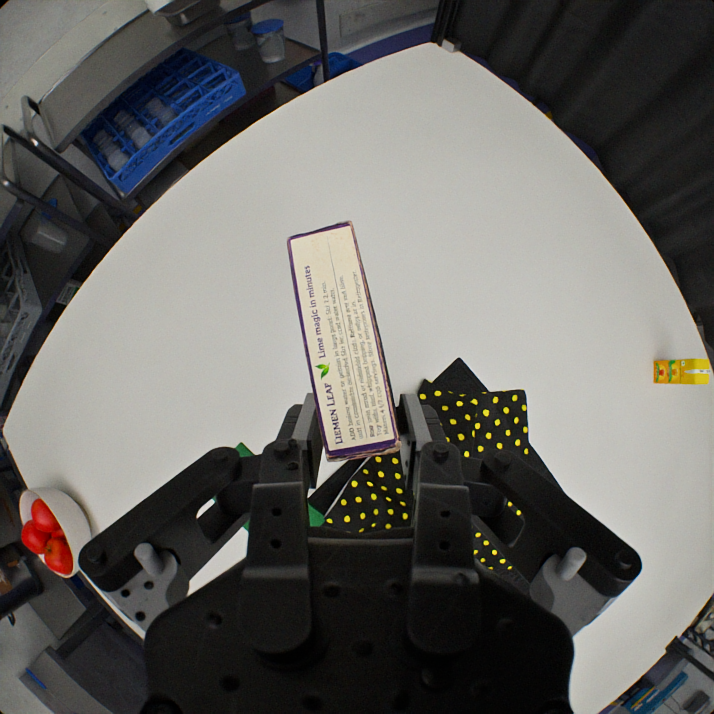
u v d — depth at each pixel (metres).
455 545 0.054
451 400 0.378
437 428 0.113
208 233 0.400
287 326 0.396
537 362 0.399
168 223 0.400
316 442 0.111
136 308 0.394
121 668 0.500
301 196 0.404
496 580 0.051
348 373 0.111
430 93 0.419
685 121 0.190
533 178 0.413
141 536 0.055
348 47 1.325
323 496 0.383
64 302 0.857
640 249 0.412
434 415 0.122
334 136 0.410
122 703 0.363
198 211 0.402
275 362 0.393
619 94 0.271
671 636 0.368
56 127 0.393
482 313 0.400
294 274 0.114
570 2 0.177
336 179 0.406
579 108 0.351
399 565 0.056
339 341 0.112
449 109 0.417
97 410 0.385
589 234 0.410
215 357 0.392
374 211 0.405
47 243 0.699
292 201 0.404
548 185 0.413
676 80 0.155
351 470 0.385
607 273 0.408
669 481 0.393
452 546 0.054
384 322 0.398
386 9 1.109
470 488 0.086
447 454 0.090
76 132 0.395
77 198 0.939
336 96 0.415
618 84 0.254
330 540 0.063
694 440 0.398
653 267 0.412
